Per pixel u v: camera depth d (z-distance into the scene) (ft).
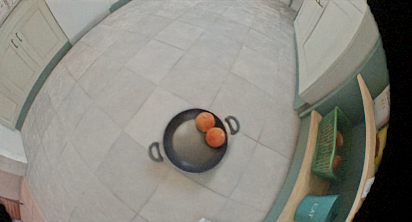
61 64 2.940
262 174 1.568
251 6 3.811
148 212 1.413
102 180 1.616
